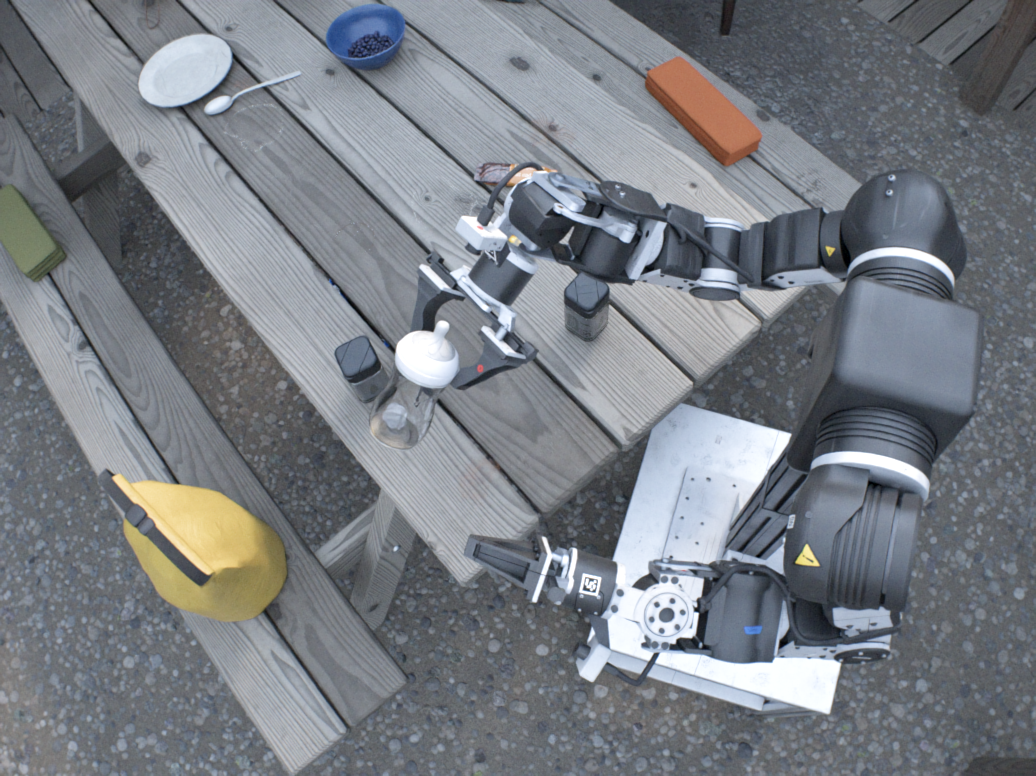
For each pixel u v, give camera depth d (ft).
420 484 3.665
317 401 3.874
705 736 5.309
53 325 5.321
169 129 4.709
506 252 2.599
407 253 4.186
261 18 5.061
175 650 5.800
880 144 7.250
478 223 2.495
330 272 4.182
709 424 4.601
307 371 3.945
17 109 8.371
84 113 5.956
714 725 5.324
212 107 4.738
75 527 6.261
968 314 2.014
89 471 6.459
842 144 7.274
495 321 2.711
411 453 3.730
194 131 4.681
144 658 5.786
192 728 5.553
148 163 4.608
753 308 3.927
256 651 4.323
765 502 3.246
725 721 5.339
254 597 4.167
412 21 4.924
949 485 5.885
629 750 5.312
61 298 5.437
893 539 1.888
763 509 3.280
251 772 5.404
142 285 7.192
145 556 3.867
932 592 5.570
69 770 5.453
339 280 4.149
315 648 4.311
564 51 5.988
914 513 1.871
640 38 5.996
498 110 4.548
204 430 4.902
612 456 3.681
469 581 3.517
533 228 2.588
